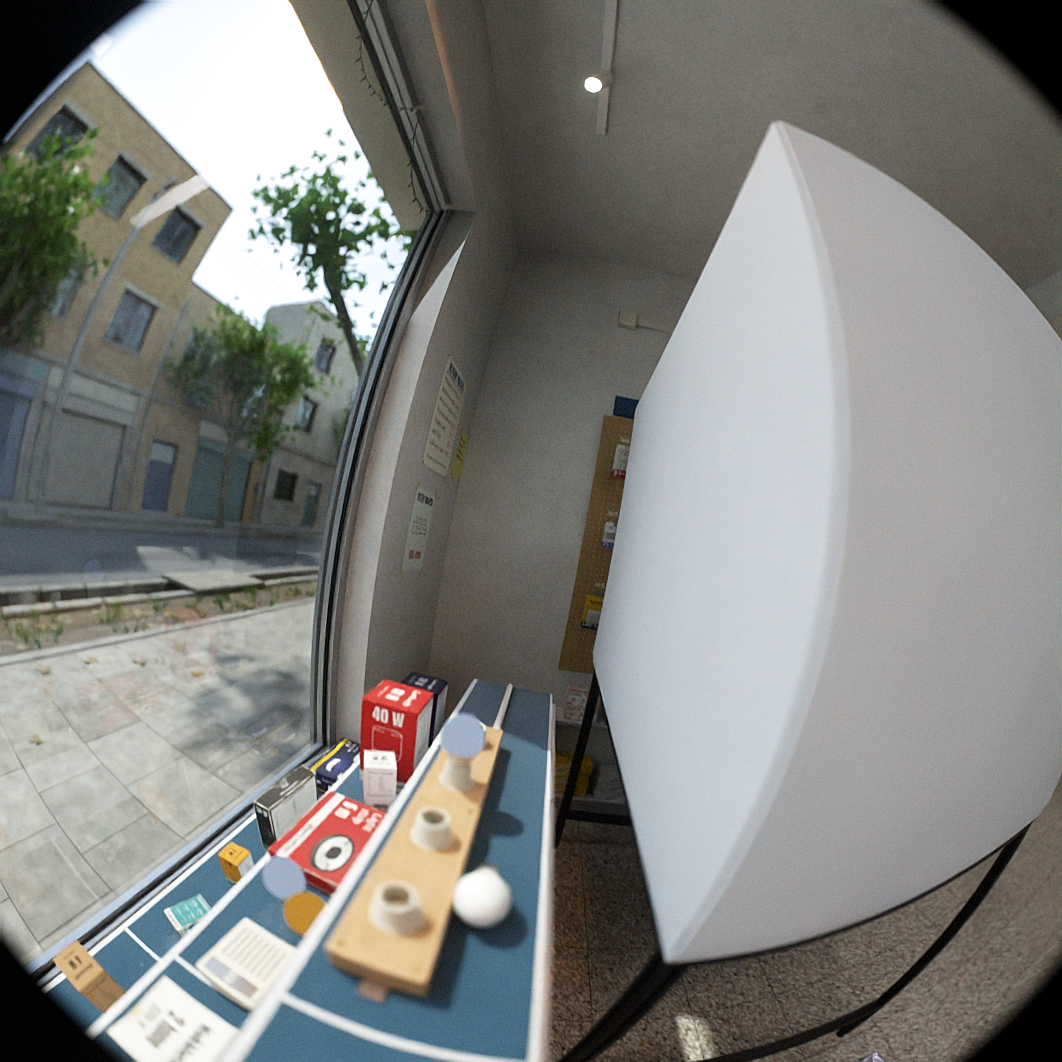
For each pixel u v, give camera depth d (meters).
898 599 0.199
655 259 1.658
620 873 1.158
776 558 0.277
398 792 0.680
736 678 0.300
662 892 0.277
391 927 0.207
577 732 1.718
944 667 0.194
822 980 0.426
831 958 0.508
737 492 0.377
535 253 1.771
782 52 0.308
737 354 0.405
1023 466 0.188
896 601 0.199
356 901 0.226
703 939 0.199
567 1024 0.451
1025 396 0.186
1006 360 0.189
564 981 0.618
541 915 0.291
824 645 0.203
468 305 1.302
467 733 0.466
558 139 0.980
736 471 0.386
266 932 0.219
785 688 0.223
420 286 1.060
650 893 0.311
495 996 0.172
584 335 1.752
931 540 0.198
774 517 0.290
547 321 1.760
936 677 0.194
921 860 0.183
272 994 0.099
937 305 0.198
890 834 0.190
